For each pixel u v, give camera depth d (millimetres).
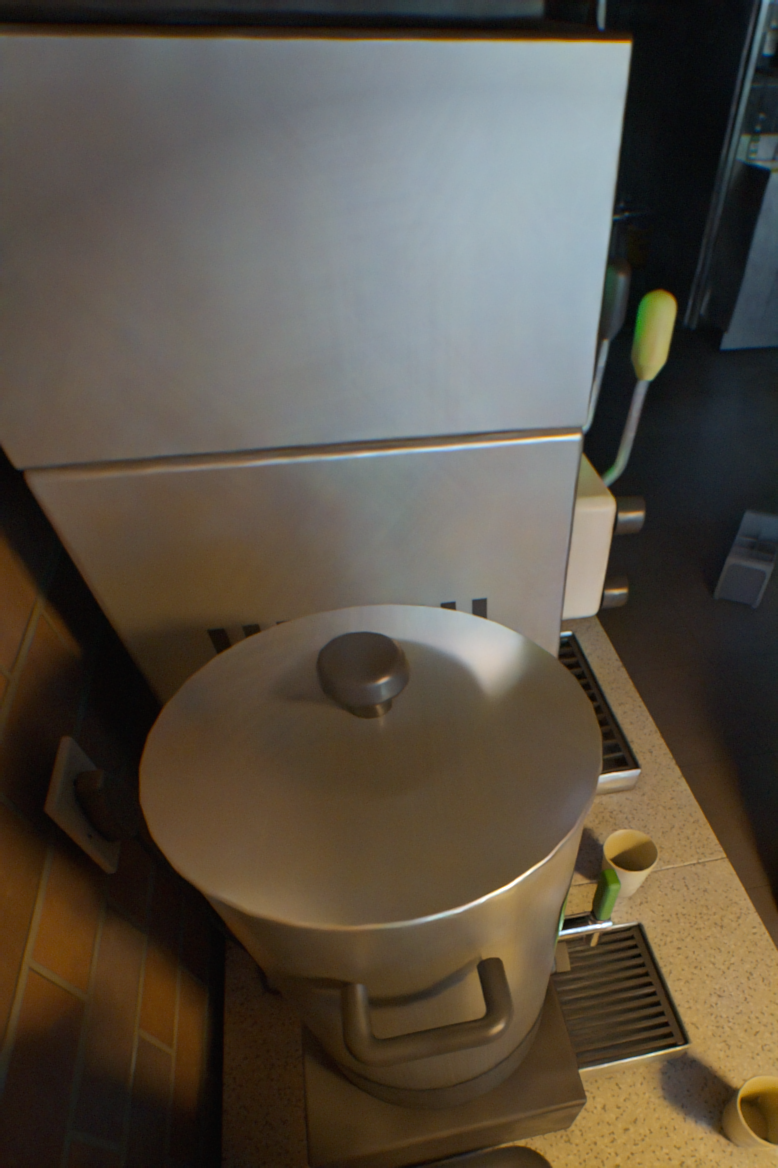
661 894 814
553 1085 544
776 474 3528
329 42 274
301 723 267
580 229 343
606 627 2675
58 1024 436
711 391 4224
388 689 248
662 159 5742
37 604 514
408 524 458
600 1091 669
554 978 699
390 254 335
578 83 299
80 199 295
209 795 254
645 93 5544
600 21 3592
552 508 471
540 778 264
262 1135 639
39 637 507
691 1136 645
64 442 372
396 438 409
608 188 332
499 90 296
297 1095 662
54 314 326
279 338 354
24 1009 404
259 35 269
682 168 4631
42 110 272
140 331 339
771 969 755
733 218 4310
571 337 384
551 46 288
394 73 285
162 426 376
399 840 241
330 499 431
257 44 270
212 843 245
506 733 271
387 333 362
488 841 246
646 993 697
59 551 569
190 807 254
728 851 1998
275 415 384
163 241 313
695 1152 636
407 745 260
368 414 394
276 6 273
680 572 2932
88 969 487
